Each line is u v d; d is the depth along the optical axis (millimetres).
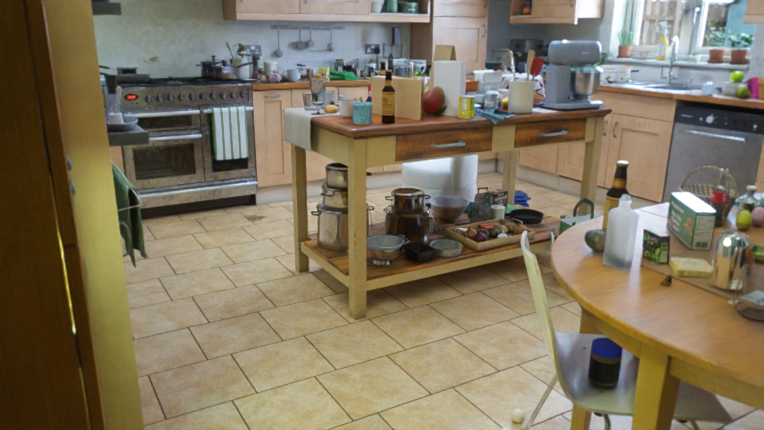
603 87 4568
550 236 3446
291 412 2192
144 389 2323
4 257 699
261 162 4593
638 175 4443
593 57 3261
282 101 4551
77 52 1454
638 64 4988
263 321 2865
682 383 1571
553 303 3077
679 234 1740
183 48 4671
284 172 4708
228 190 4519
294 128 3107
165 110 4151
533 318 2917
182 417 2159
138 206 2319
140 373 2429
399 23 5538
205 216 4429
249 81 4549
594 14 5150
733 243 1365
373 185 5189
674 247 1691
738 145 3790
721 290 1405
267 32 4960
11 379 737
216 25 4748
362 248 2796
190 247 3809
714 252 1409
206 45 4749
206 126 4317
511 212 3787
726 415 1461
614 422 2152
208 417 2160
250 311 2963
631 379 1590
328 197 3150
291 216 4445
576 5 5026
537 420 2159
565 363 1650
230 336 2724
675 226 1773
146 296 3118
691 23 4710
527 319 2907
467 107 2895
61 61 1442
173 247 3807
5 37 646
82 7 1435
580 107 3243
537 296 1454
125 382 1724
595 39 5313
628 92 4388
